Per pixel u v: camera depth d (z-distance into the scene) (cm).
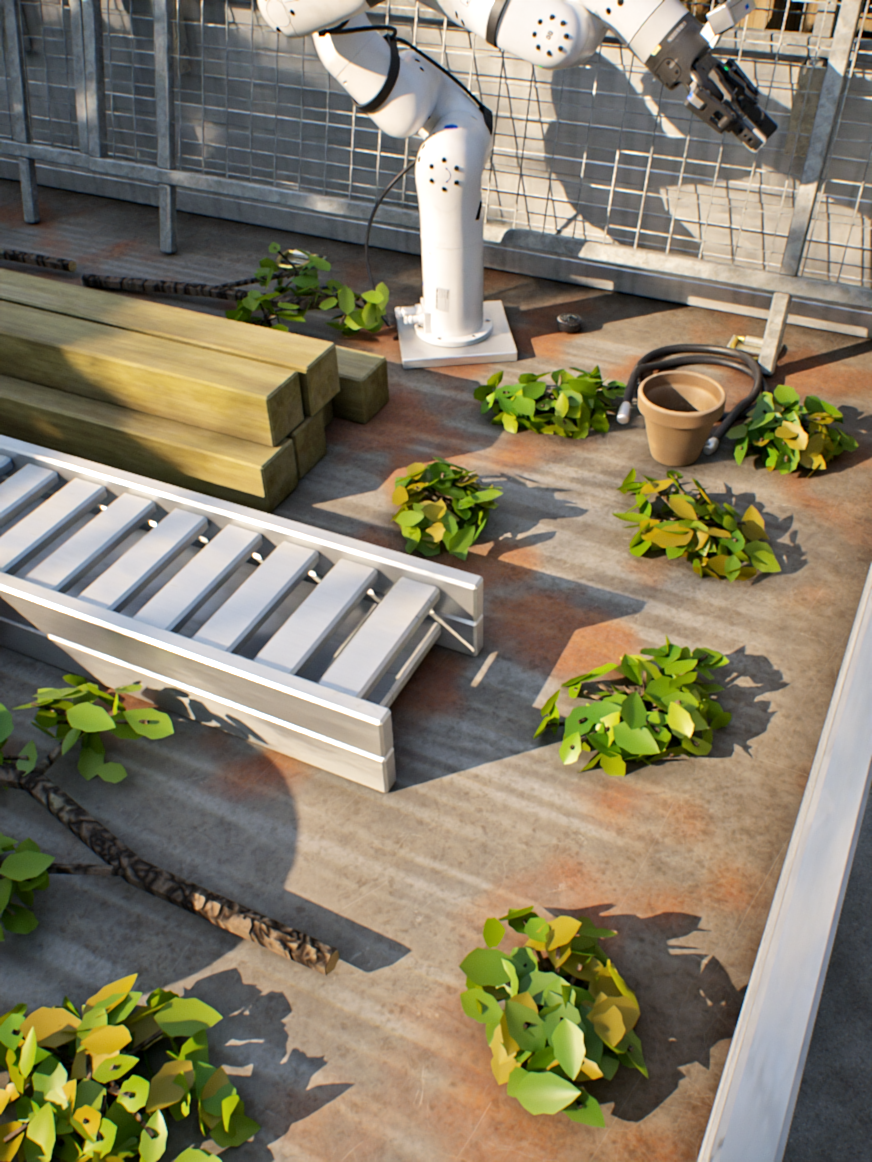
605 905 95.1
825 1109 178.5
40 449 133.9
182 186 194.1
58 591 115.9
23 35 198.3
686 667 109.5
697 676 116.1
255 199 188.7
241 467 136.4
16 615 116.1
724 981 89.5
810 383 161.6
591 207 178.4
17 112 204.4
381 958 91.8
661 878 97.1
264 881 97.8
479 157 153.2
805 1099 179.8
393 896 96.3
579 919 91.2
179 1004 85.4
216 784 106.4
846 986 194.7
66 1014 83.6
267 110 194.7
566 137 173.2
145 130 209.3
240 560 119.3
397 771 107.1
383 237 199.5
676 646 112.8
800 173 160.7
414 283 190.5
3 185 231.3
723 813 102.4
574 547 133.3
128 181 218.6
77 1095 80.2
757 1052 44.2
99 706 114.8
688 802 103.4
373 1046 86.0
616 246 164.9
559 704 113.5
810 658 117.7
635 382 154.4
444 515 130.8
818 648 118.9
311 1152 80.0
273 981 90.4
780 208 153.5
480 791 105.0
